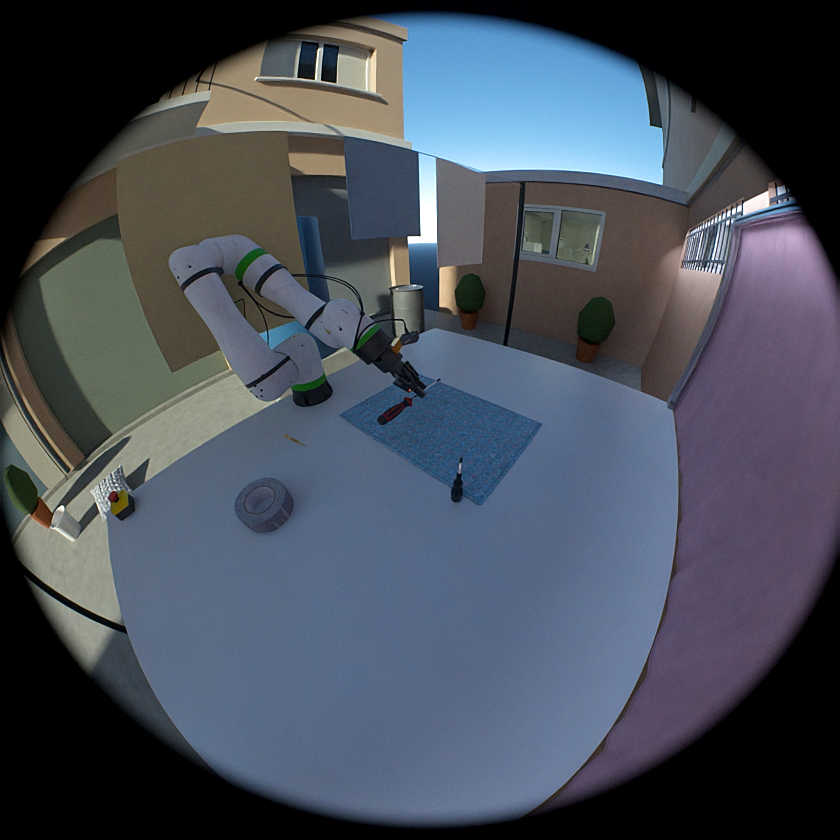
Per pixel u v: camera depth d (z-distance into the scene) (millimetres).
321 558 458
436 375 1023
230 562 426
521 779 109
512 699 247
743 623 113
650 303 2413
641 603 338
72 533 836
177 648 245
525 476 617
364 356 633
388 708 243
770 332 263
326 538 494
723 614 163
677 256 1869
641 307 2519
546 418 797
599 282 2706
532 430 747
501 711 232
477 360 1128
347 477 626
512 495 575
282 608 368
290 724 193
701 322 1080
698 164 816
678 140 1227
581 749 137
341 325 587
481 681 279
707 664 122
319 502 565
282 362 661
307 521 524
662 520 474
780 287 198
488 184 2726
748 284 350
